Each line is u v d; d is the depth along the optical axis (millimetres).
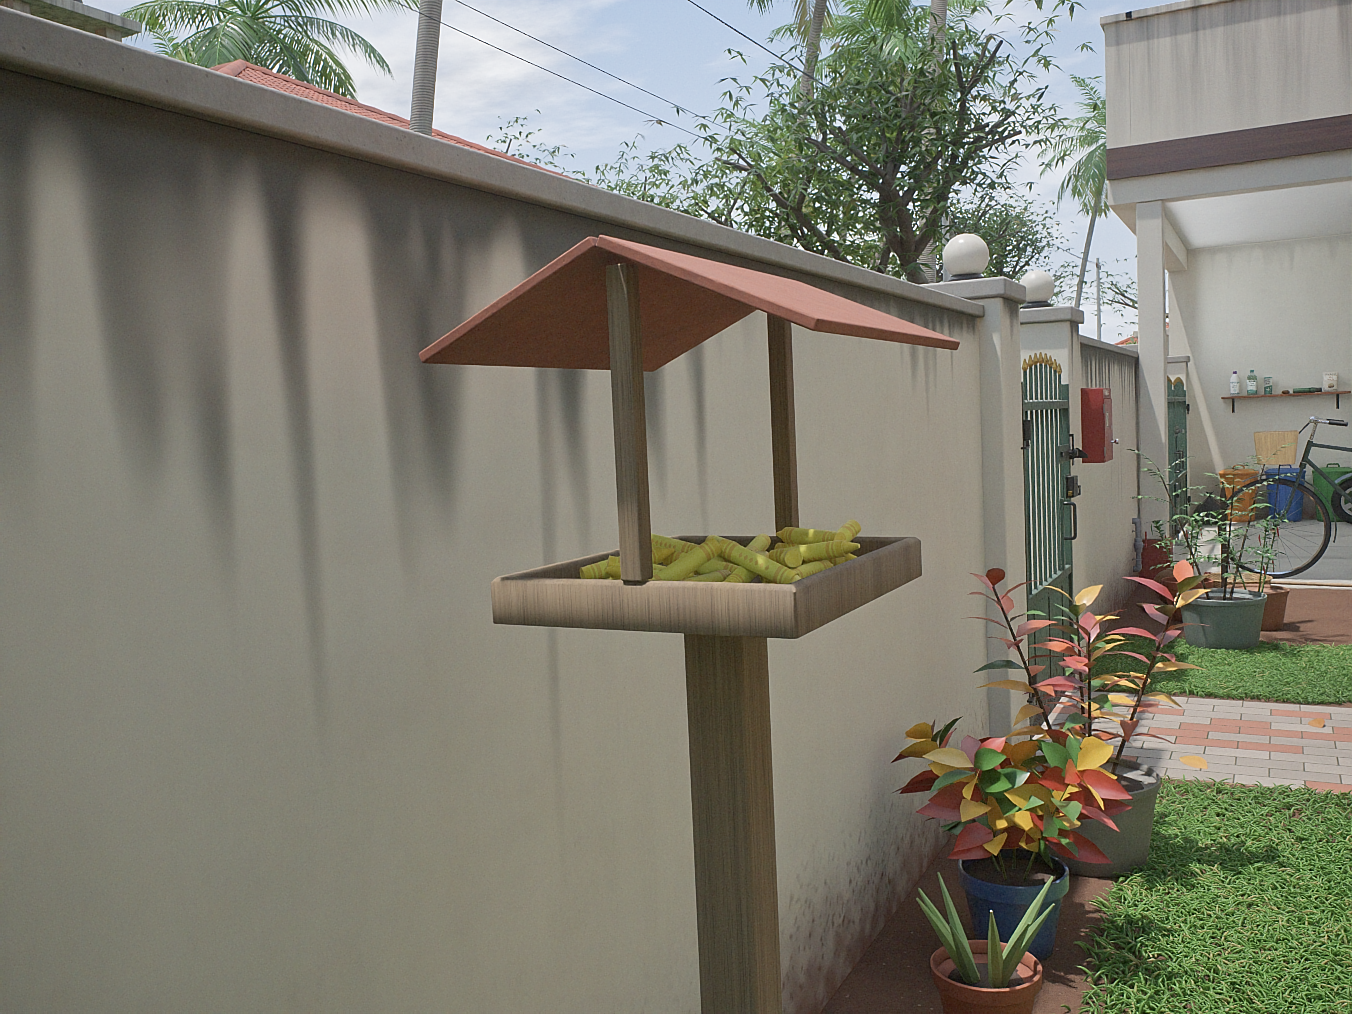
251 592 1055
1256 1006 2250
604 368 1205
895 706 2812
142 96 939
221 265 1028
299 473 1108
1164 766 3818
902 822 2857
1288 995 2322
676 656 1796
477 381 1355
